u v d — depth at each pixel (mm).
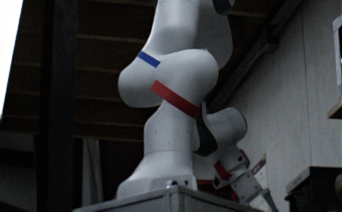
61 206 1099
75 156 16452
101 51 5169
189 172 2168
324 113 3899
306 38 4184
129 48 5221
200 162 5778
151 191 1950
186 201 1918
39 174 1160
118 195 2103
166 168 2131
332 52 3875
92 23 4772
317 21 4071
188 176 2151
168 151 2168
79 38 5164
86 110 5872
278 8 4416
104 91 5518
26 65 5449
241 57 4911
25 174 19750
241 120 2682
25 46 5059
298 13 4311
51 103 1127
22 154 19697
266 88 4664
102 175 10178
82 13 4778
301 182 2964
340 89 2763
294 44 4327
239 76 5005
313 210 3000
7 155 19597
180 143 2185
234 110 2697
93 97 5495
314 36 4091
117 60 5173
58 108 1138
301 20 4265
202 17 2541
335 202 2892
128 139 6173
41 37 5105
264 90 4691
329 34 3924
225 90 5374
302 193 2941
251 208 2086
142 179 2080
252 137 4811
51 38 1229
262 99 4709
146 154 2194
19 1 4269
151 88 2246
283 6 4524
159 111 2208
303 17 4245
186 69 2218
